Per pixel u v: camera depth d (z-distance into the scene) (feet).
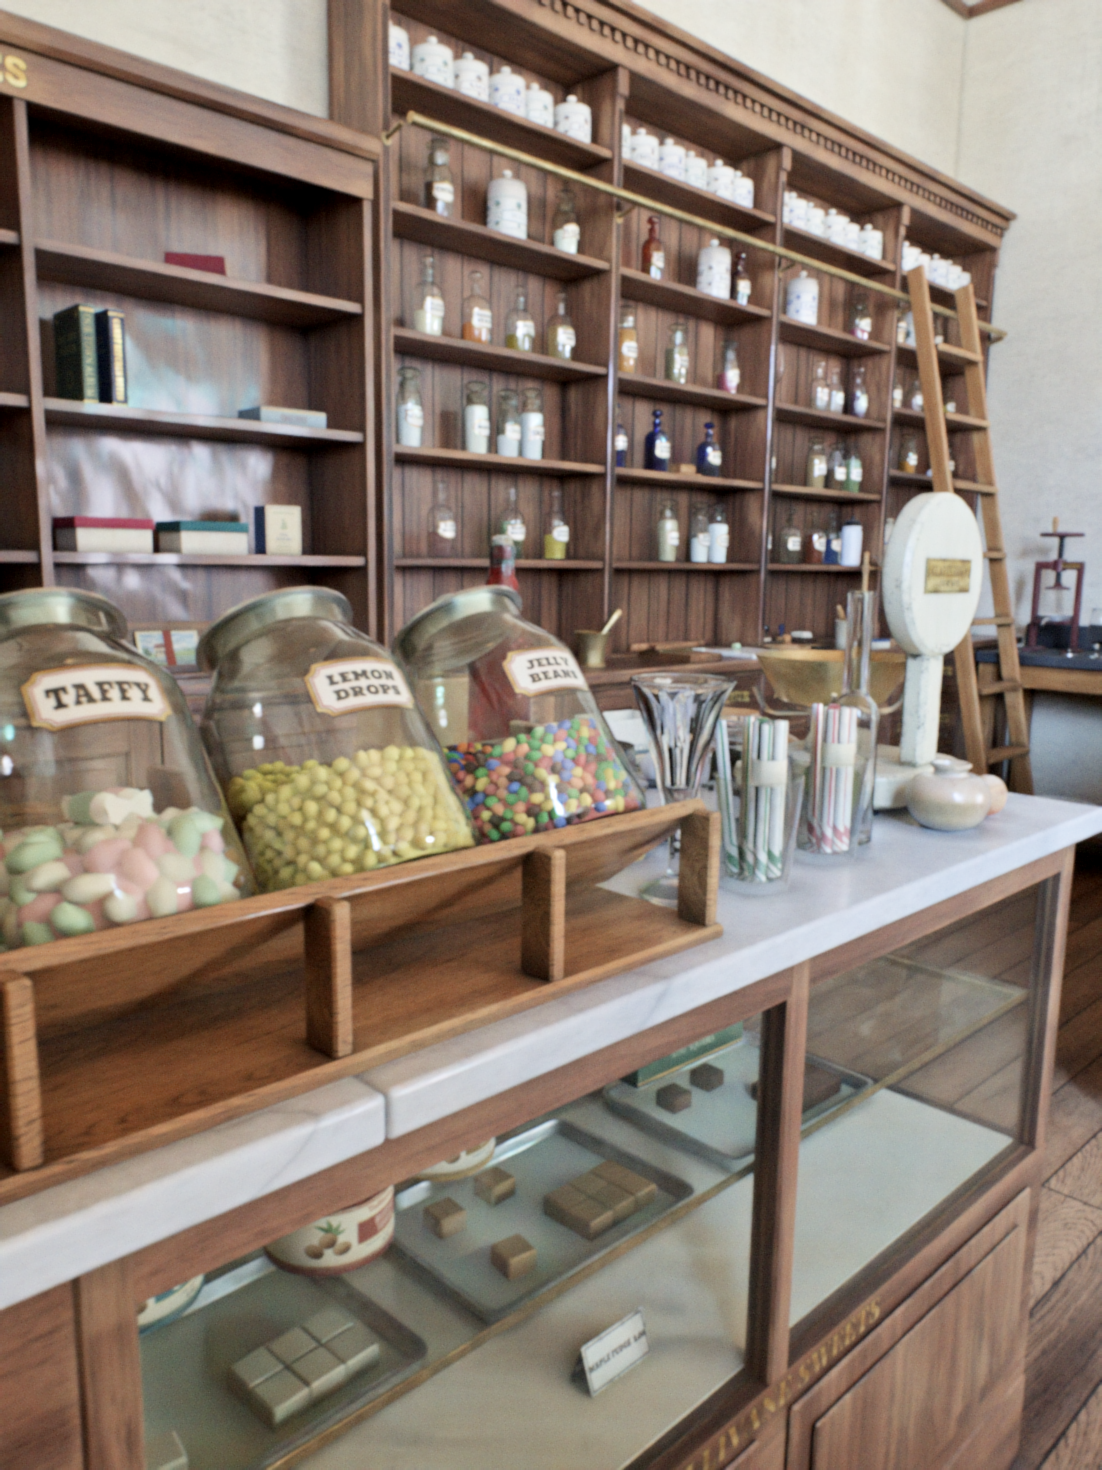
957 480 15.152
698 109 10.525
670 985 2.462
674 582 12.081
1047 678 13.720
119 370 7.039
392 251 9.010
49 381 7.295
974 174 15.229
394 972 2.378
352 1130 1.875
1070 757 15.118
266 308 7.905
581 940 2.598
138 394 7.718
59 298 7.272
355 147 7.676
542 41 9.200
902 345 13.680
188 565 8.138
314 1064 1.939
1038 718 15.377
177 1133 1.740
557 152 9.658
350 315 8.091
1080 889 13.415
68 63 6.367
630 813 2.566
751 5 11.920
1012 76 14.733
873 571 13.971
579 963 2.448
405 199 9.033
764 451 11.967
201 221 7.876
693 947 2.661
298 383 8.579
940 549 4.049
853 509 14.082
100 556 6.926
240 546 7.756
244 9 7.997
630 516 11.443
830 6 12.910
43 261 6.731
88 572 7.633
